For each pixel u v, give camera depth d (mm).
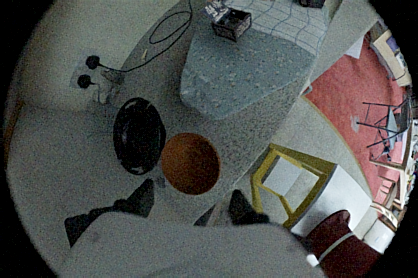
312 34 129
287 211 629
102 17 130
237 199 99
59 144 136
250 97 178
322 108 853
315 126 886
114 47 263
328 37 206
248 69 177
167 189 285
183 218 275
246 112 230
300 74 153
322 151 863
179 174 244
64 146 149
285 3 133
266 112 219
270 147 988
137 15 226
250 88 177
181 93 210
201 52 198
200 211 261
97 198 153
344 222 128
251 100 180
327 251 96
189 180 240
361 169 634
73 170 142
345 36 125
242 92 181
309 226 192
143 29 298
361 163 642
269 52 164
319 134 874
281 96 209
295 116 949
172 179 228
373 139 544
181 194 273
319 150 874
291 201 953
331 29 159
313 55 138
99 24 143
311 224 191
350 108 712
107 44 229
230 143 240
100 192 170
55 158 107
